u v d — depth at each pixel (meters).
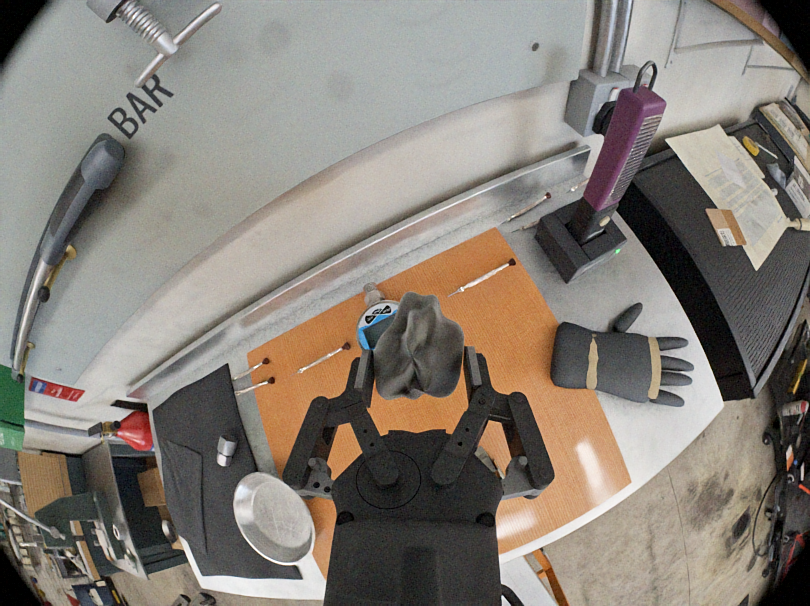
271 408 0.377
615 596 0.585
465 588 0.063
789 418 0.370
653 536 0.660
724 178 0.303
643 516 0.724
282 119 0.168
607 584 0.636
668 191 0.336
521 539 0.248
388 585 0.063
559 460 0.272
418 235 0.381
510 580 0.355
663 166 0.351
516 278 0.357
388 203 0.342
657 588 0.504
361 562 0.073
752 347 0.216
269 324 0.422
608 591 0.615
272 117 0.163
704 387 0.238
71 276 0.152
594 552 0.736
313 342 0.395
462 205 0.358
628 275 0.320
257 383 0.396
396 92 0.183
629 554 0.668
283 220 0.295
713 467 0.659
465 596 0.060
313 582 0.275
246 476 0.320
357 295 0.403
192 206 0.190
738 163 0.294
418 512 0.106
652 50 0.186
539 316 0.334
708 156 0.325
